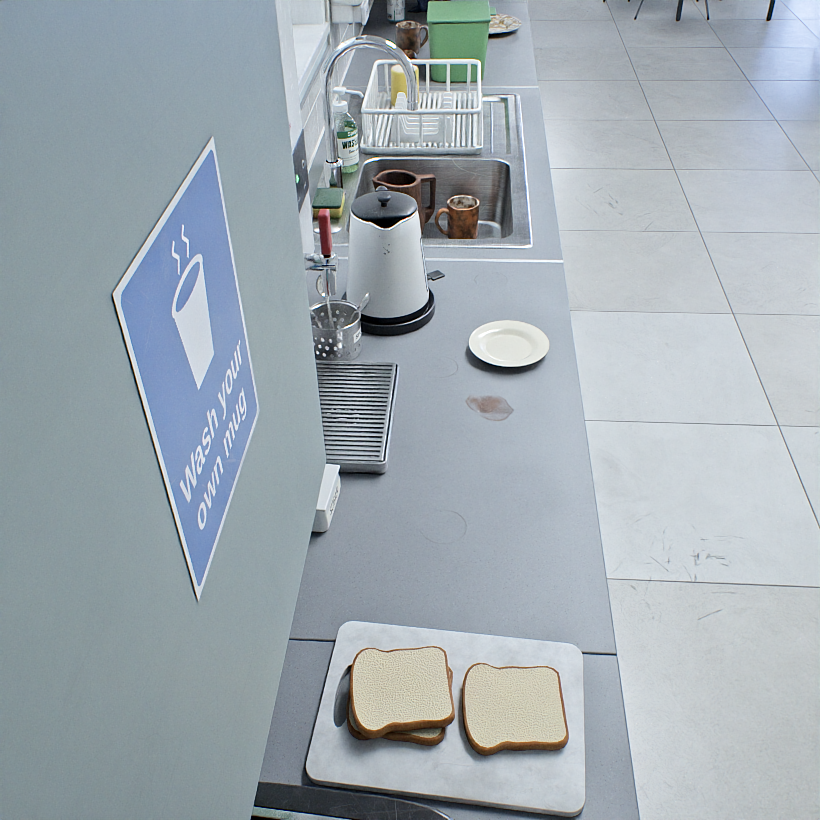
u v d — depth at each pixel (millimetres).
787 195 4021
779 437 2710
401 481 1287
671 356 3057
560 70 5468
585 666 1032
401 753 940
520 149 2226
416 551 1179
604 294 3388
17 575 186
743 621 2173
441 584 1134
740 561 2324
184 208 285
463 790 906
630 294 3384
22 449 186
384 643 1051
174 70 274
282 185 434
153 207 259
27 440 188
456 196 2197
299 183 1220
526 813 897
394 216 1485
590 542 1184
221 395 335
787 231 3751
